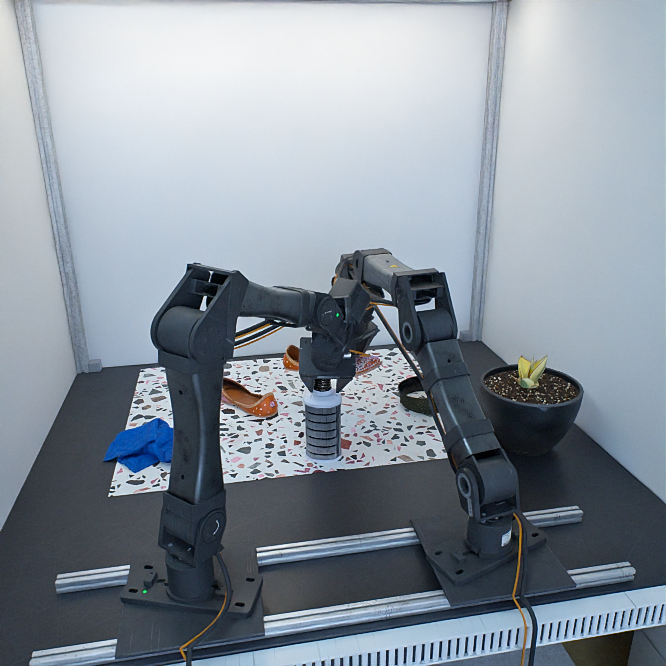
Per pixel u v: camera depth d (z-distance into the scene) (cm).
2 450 108.2
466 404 97.0
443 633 84.1
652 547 99.2
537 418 116.5
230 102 151.7
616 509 108.4
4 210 118.4
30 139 138.8
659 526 104.0
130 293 163.3
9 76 127.4
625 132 113.2
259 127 155.0
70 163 149.8
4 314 114.2
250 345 174.5
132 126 149.5
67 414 143.6
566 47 129.7
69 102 145.3
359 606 85.8
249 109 153.1
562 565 95.6
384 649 81.9
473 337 183.4
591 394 130.1
